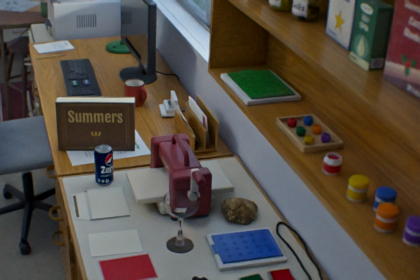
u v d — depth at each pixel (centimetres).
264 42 180.6
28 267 275.2
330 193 123.1
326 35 133.4
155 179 191.8
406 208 119.4
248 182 204.7
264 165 201.4
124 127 216.3
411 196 122.5
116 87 270.2
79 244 171.3
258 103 158.5
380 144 131.3
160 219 184.0
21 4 391.2
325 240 166.4
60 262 279.9
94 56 302.3
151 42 250.6
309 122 147.5
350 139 143.0
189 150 190.8
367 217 116.2
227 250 169.6
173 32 286.4
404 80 107.7
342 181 127.4
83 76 274.2
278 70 176.2
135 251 169.8
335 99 147.6
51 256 283.3
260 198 196.6
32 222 305.6
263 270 165.5
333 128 148.8
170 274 162.3
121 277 159.9
